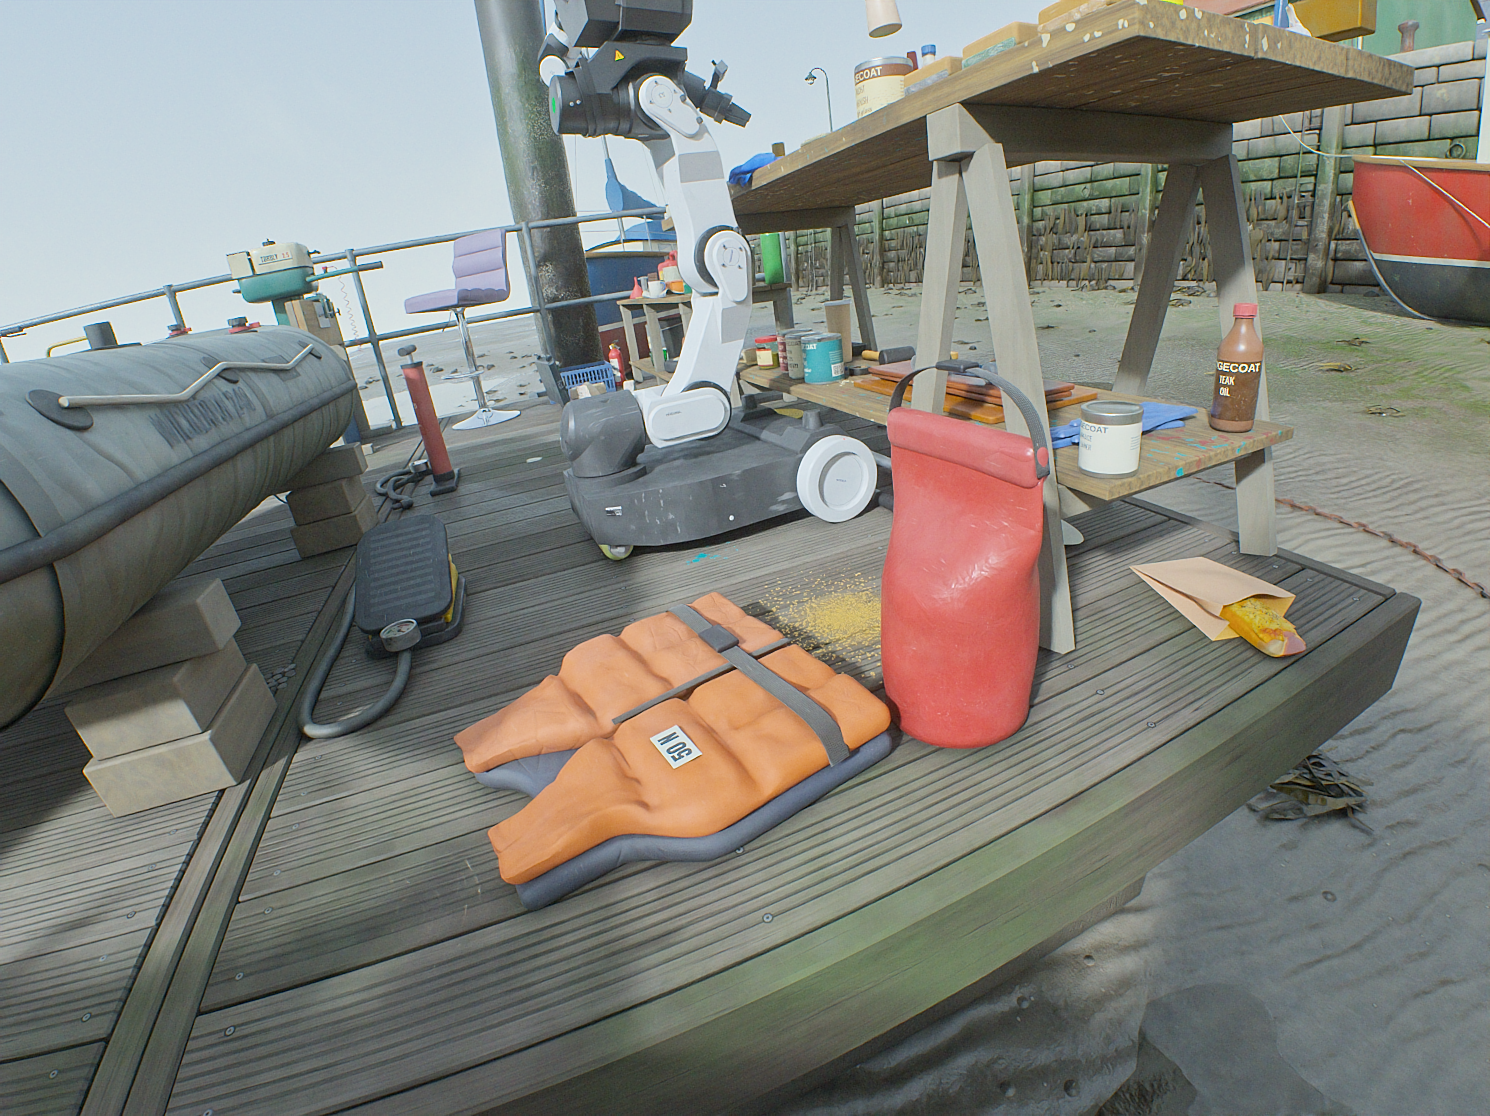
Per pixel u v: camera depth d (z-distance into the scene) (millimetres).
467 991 538
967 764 747
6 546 447
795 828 691
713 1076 540
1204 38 549
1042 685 863
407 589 1184
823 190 1586
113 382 692
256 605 1447
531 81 3502
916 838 658
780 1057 570
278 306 2923
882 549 1335
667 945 573
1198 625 933
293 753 900
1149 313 1171
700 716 788
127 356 791
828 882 621
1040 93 732
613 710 798
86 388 637
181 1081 447
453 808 767
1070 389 1182
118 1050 467
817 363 1661
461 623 1210
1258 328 993
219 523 884
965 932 617
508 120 3557
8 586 446
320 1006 523
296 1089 450
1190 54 574
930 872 623
